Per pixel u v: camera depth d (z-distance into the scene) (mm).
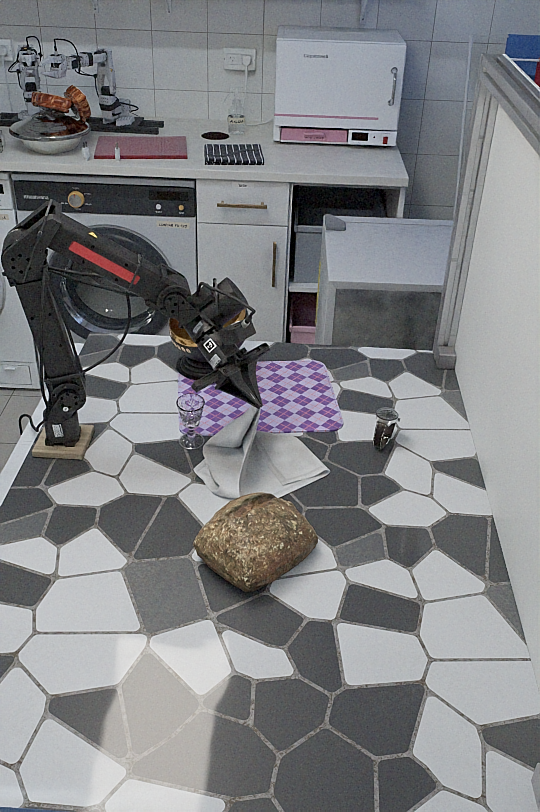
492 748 987
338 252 2103
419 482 1418
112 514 1323
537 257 1179
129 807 911
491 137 1514
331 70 2594
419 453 1490
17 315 2874
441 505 1368
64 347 1348
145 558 1241
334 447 1497
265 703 1031
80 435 1481
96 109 3021
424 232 2241
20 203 2641
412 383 1696
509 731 1007
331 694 1045
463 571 1238
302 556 1231
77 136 2556
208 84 2958
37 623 1128
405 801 927
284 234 2633
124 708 1018
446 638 1128
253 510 1202
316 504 1360
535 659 1081
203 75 2942
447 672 1079
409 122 3009
